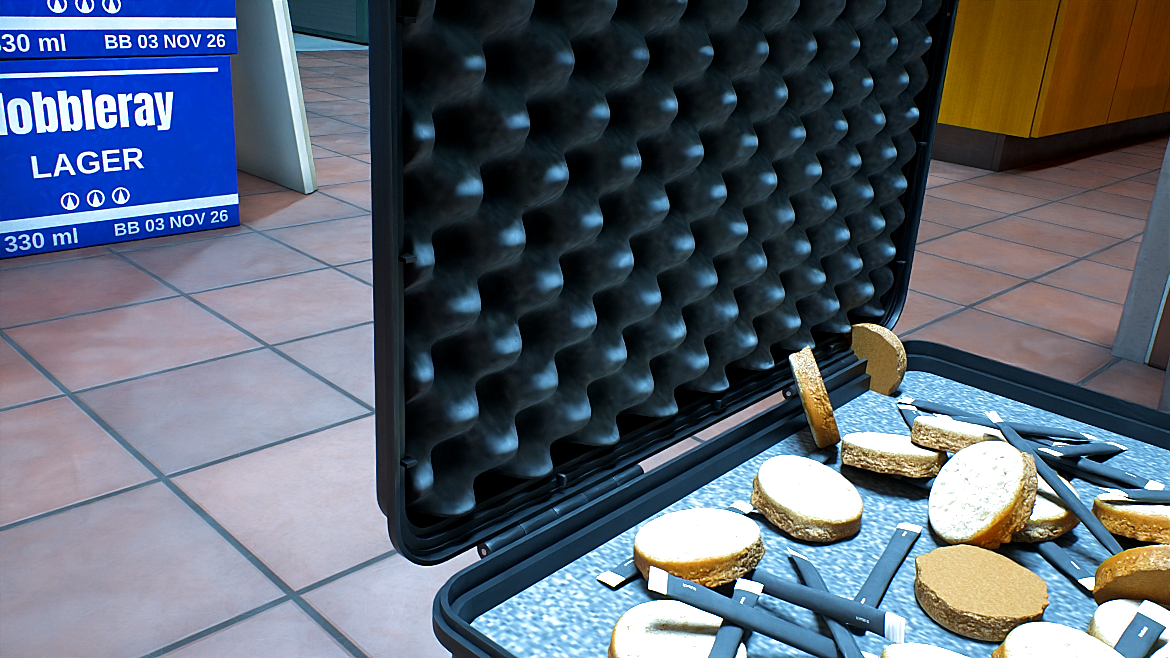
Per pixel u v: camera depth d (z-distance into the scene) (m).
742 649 0.431
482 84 0.421
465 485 0.475
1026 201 2.003
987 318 1.311
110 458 0.831
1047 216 1.890
